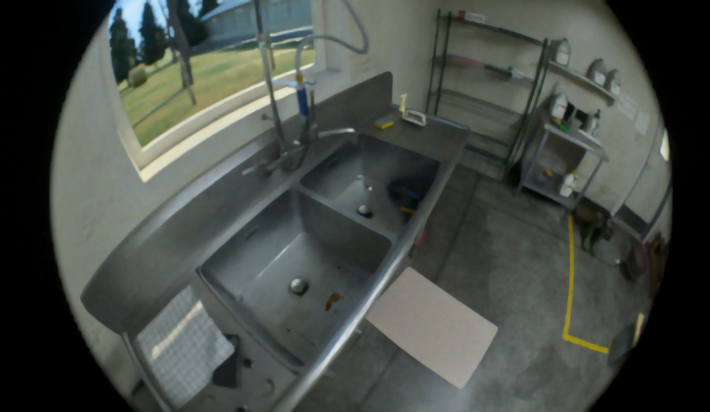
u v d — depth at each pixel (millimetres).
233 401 405
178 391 374
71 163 244
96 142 317
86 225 331
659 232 1080
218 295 633
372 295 639
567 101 1570
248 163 799
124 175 434
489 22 1707
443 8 1835
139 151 519
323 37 559
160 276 591
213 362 465
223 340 522
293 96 903
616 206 1741
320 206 950
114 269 418
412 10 1381
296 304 911
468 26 1862
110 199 408
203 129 685
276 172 945
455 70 2264
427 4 1526
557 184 1930
